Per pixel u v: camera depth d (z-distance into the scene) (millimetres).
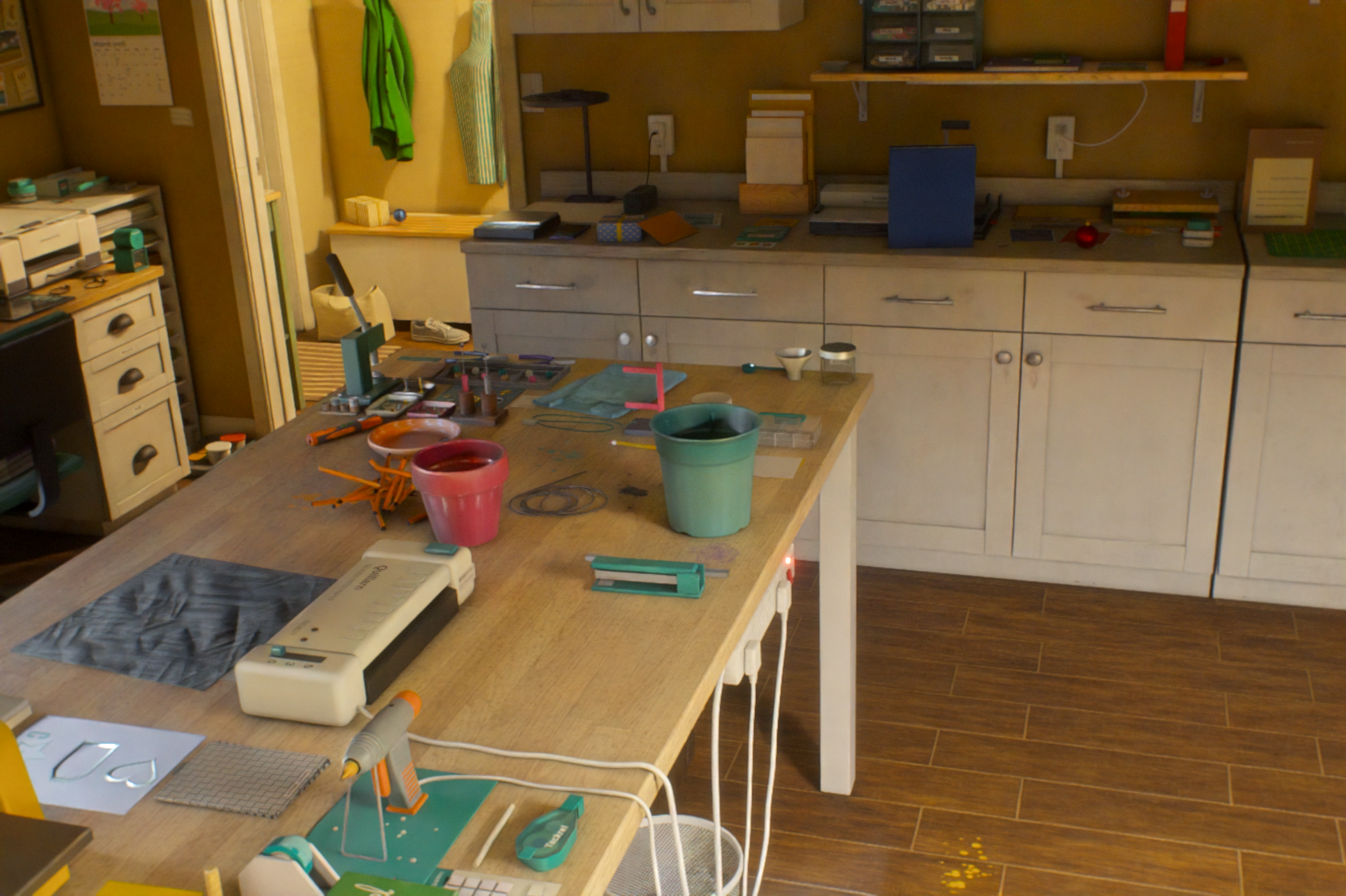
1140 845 2856
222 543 2166
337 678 1633
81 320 4227
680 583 1932
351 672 1653
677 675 1749
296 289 6468
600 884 1414
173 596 1997
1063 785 3054
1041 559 3912
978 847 2870
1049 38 3950
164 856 1454
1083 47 3933
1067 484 3747
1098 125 3992
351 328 6262
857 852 2871
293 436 2590
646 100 4336
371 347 2763
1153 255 3518
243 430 5176
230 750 1621
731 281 3807
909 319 3705
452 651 1827
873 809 3001
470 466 2180
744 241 3829
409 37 6341
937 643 3642
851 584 2880
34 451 3566
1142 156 3988
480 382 2809
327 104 6568
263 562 2097
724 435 2187
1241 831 2885
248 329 5017
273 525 2221
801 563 4102
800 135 4049
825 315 3766
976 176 4136
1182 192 3917
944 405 3767
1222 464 3605
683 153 4361
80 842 1386
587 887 1384
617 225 3868
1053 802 2999
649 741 1616
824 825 2957
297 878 1345
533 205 4364
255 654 1683
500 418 2616
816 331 3788
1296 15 3758
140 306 4489
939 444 3809
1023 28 3960
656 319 3907
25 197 4716
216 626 1909
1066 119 3980
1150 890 2729
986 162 4114
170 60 4750
